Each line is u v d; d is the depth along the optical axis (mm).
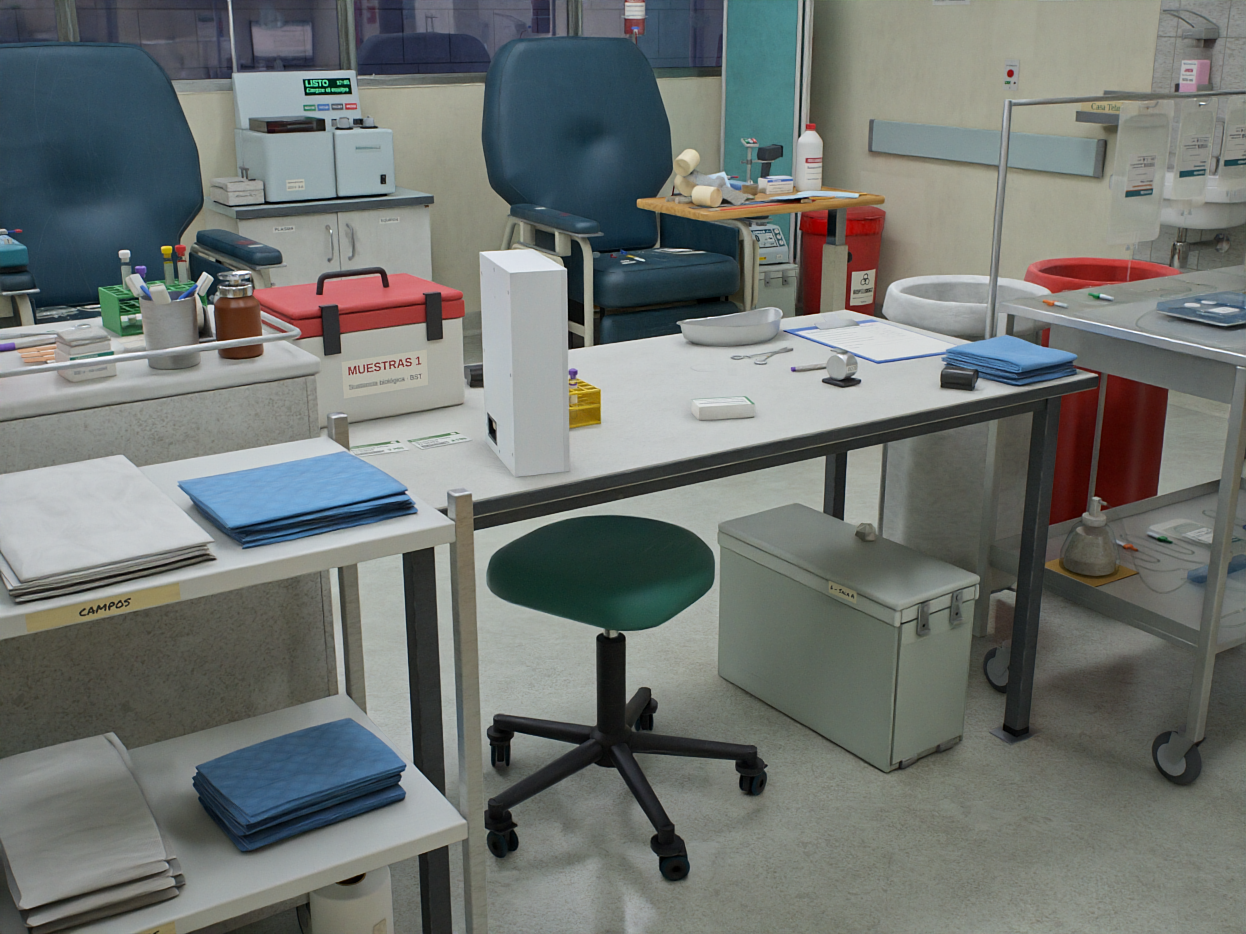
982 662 3077
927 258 6091
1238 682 2983
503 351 1959
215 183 5210
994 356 2474
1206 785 2585
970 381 2406
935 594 2560
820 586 2668
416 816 1604
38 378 1736
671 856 2287
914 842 2408
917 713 2620
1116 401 3274
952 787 2579
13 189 4334
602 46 5452
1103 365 2678
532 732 2584
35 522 1420
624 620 2197
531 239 5156
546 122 5329
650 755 2693
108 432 1706
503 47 5306
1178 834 2430
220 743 1766
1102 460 3325
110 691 1793
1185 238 4715
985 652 3125
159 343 1765
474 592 1519
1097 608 2648
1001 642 3175
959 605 2602
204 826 1585
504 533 3849
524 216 5100
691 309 5088
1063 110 5341
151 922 1417
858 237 5976
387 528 1463
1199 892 2270
